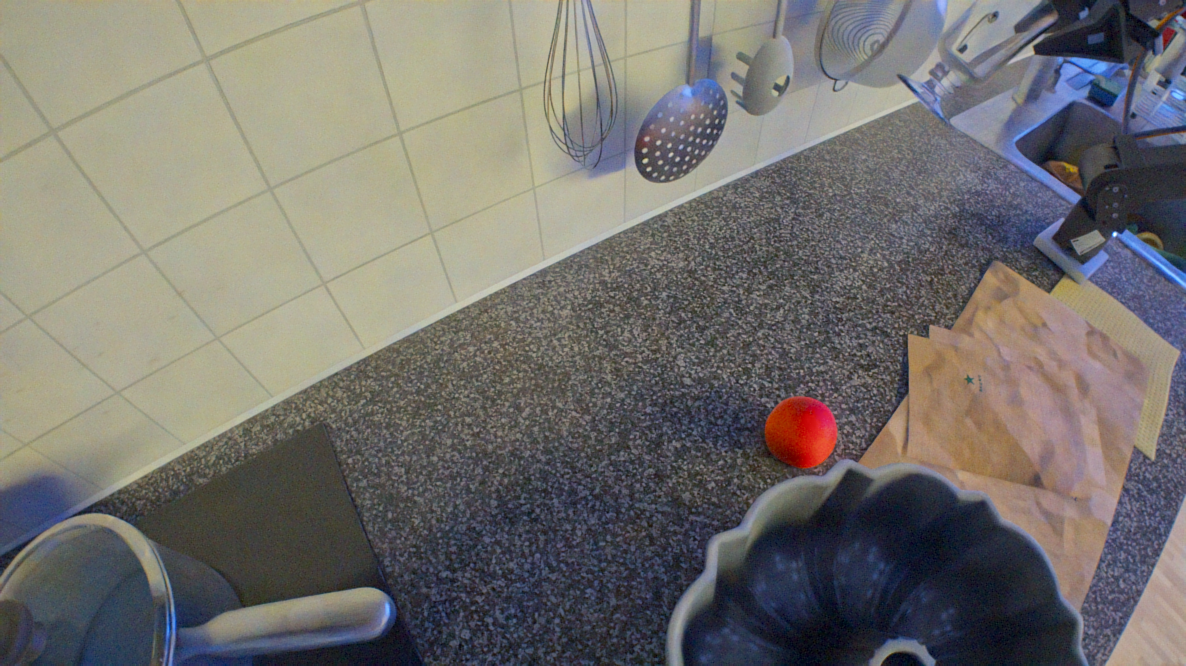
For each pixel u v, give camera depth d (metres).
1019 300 0.518
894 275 0.541
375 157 0.358
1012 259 0.561
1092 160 0.476
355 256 0.403
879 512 0.342
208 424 0.408
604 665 0.318
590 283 0.532
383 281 0.437
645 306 0.513
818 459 0.382
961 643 0.303
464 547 0.368
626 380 0.462
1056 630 0.246
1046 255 0.563
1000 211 0.619
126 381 0.330
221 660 0.264
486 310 0.510
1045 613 0.253
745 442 0.424
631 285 0.530
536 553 0.367
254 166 0.304
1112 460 0.392
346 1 0.273
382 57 0.311
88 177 0.236
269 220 0.335
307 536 0.360
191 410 0.387
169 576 0.257
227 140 0.282
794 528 0.343
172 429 0.385
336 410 0.438
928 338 0.488
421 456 0.414
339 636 0.217
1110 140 0.859
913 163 0.678
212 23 0.233
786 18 0.501
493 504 0.391
